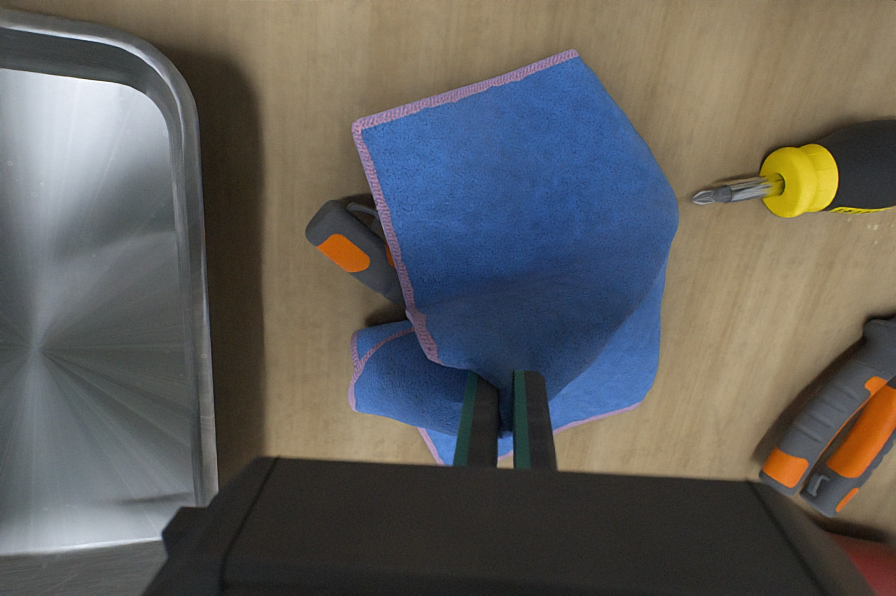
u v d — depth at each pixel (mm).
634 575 71
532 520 81
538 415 128
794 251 280
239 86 197
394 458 277
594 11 213
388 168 189
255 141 205
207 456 206
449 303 178
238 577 76
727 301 284
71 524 240
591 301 183
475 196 202
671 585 70
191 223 172
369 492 87
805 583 70
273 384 246
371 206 224
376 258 204
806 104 249
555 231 218
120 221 196
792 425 312
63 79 176
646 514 81
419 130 187
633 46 222
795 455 305
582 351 173
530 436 119
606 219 214
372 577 74
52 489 231
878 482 371
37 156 183
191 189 168
